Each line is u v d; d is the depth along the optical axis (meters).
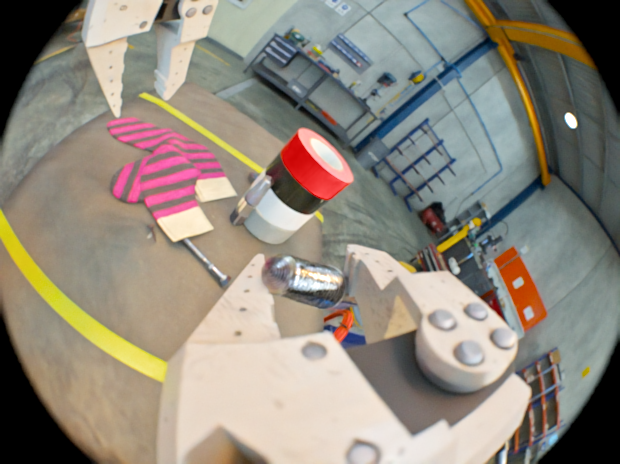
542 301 3.302
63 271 0.100
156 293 0.166
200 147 0.310
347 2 2.719
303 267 0.071
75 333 0.085
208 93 0.427
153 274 0.174
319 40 3.336
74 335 0.084
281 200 0.263
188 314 0.179
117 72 0.062
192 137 0.318
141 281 0.161
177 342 0.156
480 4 1.785
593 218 2.557
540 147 3.751
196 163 0.286
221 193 0.292
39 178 0.095
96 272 0.129
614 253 1.491
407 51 3.336
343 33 3.222
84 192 0.146
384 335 0.057
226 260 0.248
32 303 0.056
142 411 0.092
